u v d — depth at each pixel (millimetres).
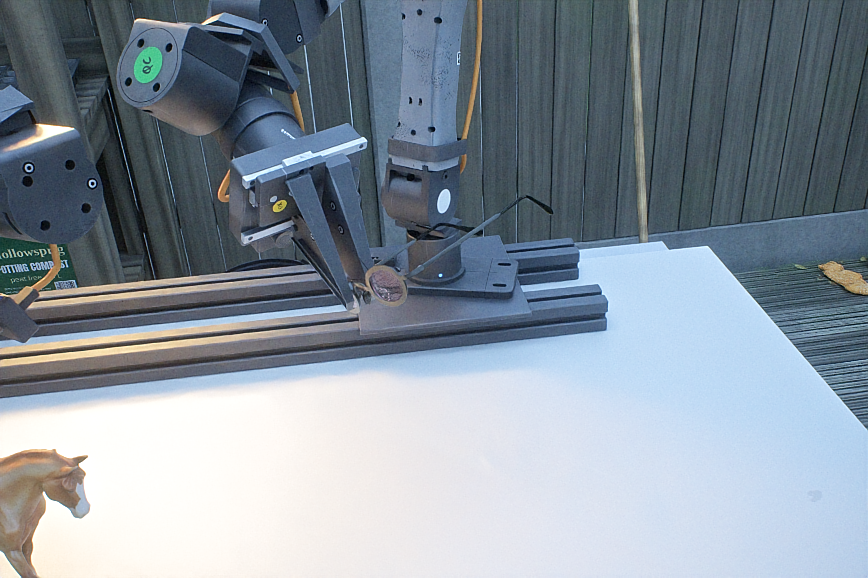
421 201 903
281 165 605
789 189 2655
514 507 753
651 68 2390
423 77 871
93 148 1998
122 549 734
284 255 2508
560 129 2443
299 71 683
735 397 869
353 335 941
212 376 942
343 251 640
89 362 917
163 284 1041
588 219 2600
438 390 901
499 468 796
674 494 758
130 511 772
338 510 760
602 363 928
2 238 1988
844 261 2759
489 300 962
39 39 1418
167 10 2129
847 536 709
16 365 908
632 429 834
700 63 2404
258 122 637
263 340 930
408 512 754
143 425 875
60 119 1487
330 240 611
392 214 937
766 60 2430
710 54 2395
